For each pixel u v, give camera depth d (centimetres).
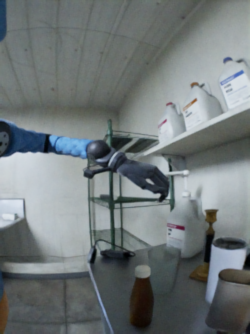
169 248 60.3
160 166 109.7
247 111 26.5
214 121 37.0
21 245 150.6
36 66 97.1
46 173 168.9
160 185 35.4
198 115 48.5
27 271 148.7
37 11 41.1
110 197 78.4
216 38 41.6
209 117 45.6
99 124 195.2
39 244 159.0
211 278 24.5
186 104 54.6
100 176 191.2
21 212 150.8
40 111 168.8
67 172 177.7
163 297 30.9
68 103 173.7
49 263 160.4
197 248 53.5
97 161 41.3
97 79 130.5
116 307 28.4
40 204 164.0
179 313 23.6
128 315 25.3
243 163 47.2
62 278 163.0
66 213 173.9
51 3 38.2
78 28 65.9
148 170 36.2
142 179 36.3
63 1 39.1
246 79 26.0
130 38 79.5
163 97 98.9
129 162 39.7
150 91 115.9
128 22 63.4
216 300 16.0
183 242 53.0
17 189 155.2
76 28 65.5
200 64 58.9
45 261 159.0
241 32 27.0
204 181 69.6
